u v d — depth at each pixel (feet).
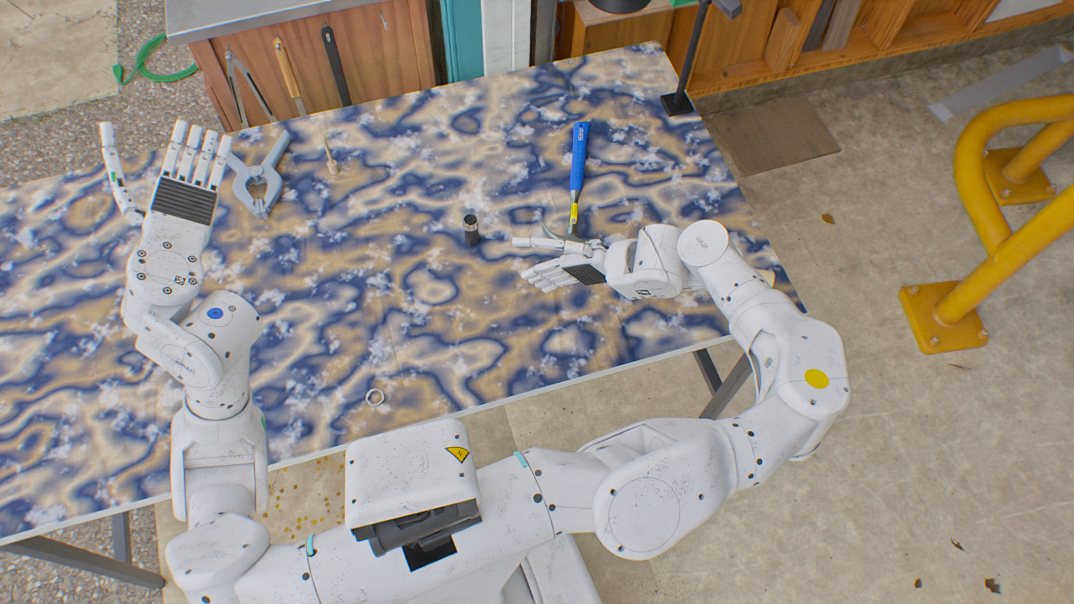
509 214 4.940
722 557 6.167
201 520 2.978
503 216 4.932
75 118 8.440
